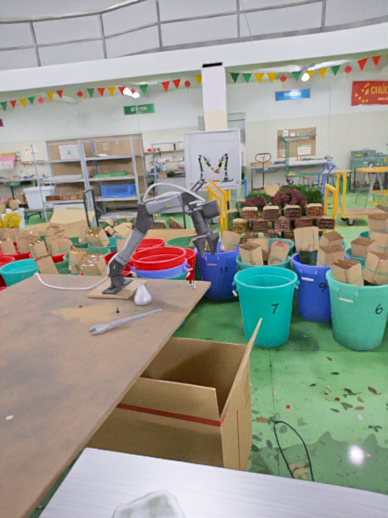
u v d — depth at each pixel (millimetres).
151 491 710
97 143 7642
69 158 7303
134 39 13132
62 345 1292
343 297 2395
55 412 953
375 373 2219
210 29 12690
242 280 2730
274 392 2114
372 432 1778
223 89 6538
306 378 2220
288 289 2436
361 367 2287
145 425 1298
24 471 779
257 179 10271
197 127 10070
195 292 1673
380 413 1896
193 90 9793
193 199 1514
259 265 2887
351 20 12041
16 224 5235
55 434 876
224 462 1246
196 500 685
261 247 3056
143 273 2702
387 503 661
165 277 2694
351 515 642
